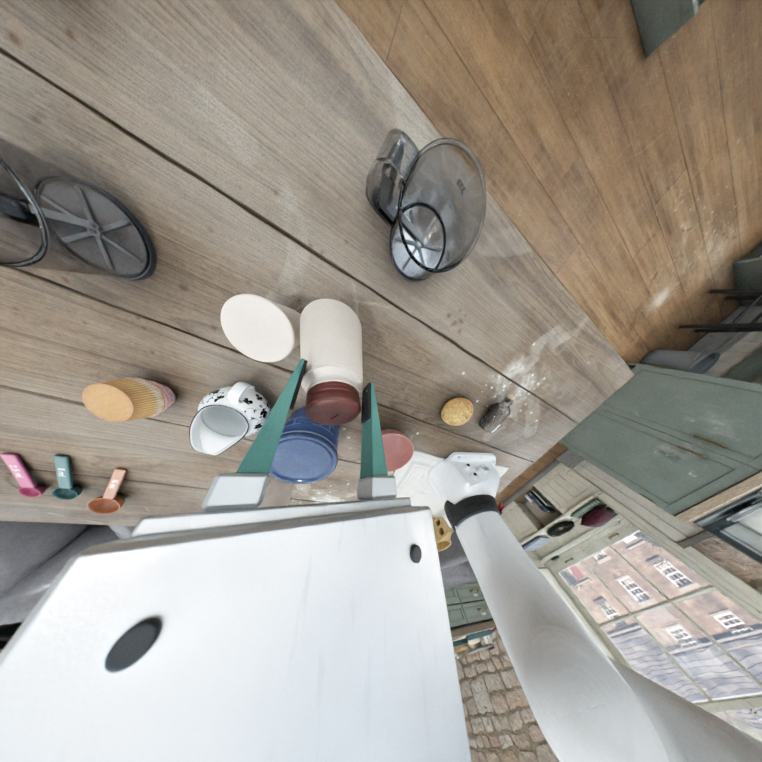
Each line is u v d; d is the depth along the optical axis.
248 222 0.192
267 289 0.224
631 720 0.142
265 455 0.070
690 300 1.303
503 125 0.704
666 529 1.377
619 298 1.188
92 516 0.352
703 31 0.676
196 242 0.193
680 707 0.182
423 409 0.369
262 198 0.186
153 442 0.298
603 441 1.443
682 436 1.141
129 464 0.310
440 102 0.648
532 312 0.305
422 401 0.358
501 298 0.283
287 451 0.246
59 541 0.673
